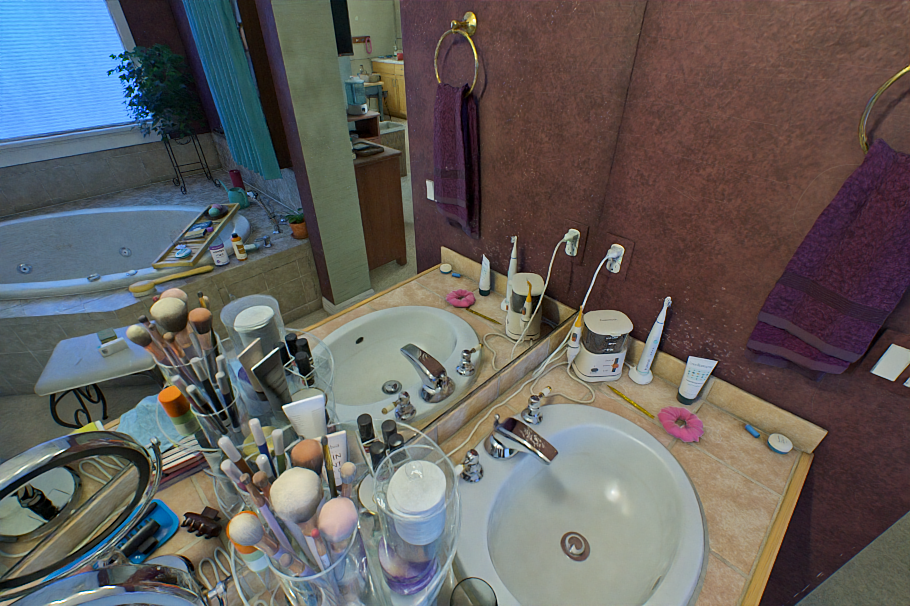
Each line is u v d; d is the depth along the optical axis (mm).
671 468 856
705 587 695
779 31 671
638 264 1014
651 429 955
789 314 759
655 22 786
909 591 1393
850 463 856
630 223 986
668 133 848
